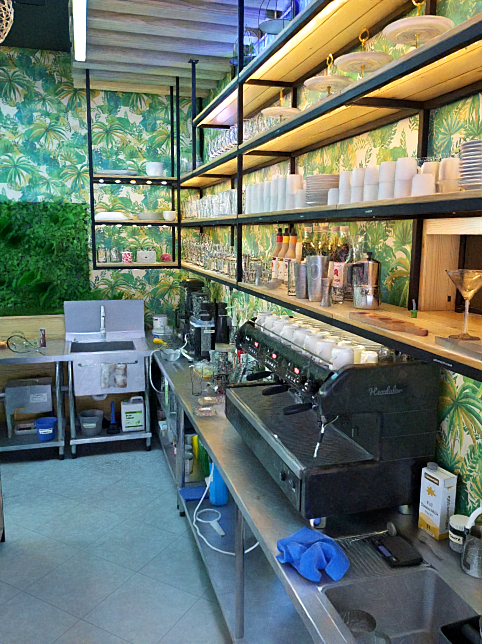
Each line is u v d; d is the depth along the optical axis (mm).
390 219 1956
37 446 4135
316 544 1507
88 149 4455
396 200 1395
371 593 1460
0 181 4632
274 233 3255
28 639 2364
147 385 4304
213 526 2909
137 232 5017
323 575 1542
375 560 1543
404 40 1627
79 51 3489
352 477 1656
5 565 2885
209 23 3238
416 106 1734
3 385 4587
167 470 4047
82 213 4815
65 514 3409
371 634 1347
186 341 4302
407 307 1938
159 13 2971
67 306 4608
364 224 2211
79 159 4778
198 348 3980
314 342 1876
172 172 4672
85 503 3548
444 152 1708
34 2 3618
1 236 4581
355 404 1618
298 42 2209
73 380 4214
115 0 2819
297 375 1815
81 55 3568
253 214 2565
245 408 2220
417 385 1668
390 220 2023
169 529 3245
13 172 4648
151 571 2843
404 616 1505
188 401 2975
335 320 1763
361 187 1638
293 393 2434
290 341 1945
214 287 4823
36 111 4622
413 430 1691
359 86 1555
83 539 3134
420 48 1273
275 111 2596
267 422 2075
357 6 1854
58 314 4607
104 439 4271
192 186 5057
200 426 2593
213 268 3935
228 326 4017
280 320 2246
